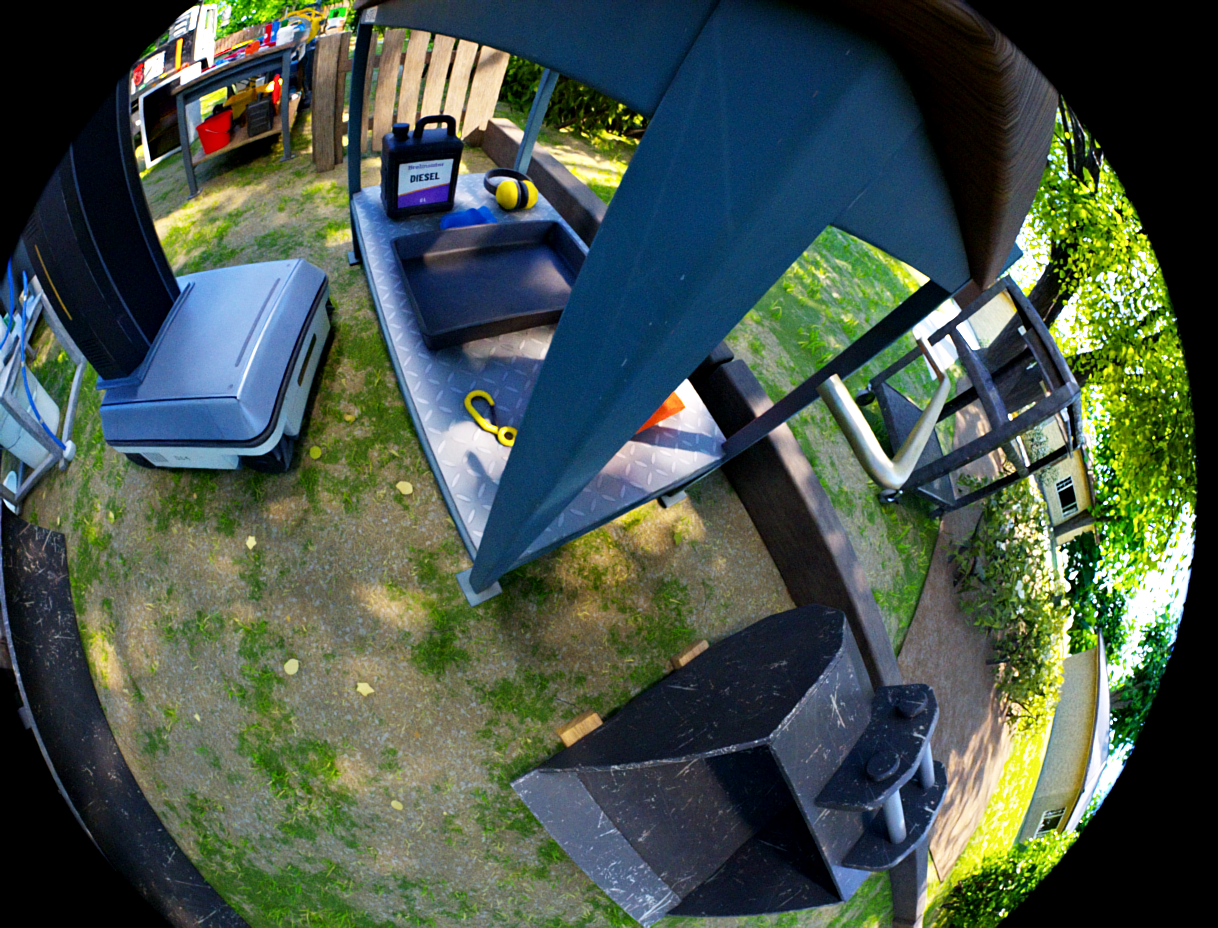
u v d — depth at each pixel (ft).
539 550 1.868
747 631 2.452
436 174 2.154
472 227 2.283
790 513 2.974
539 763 2.064
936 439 4.863
